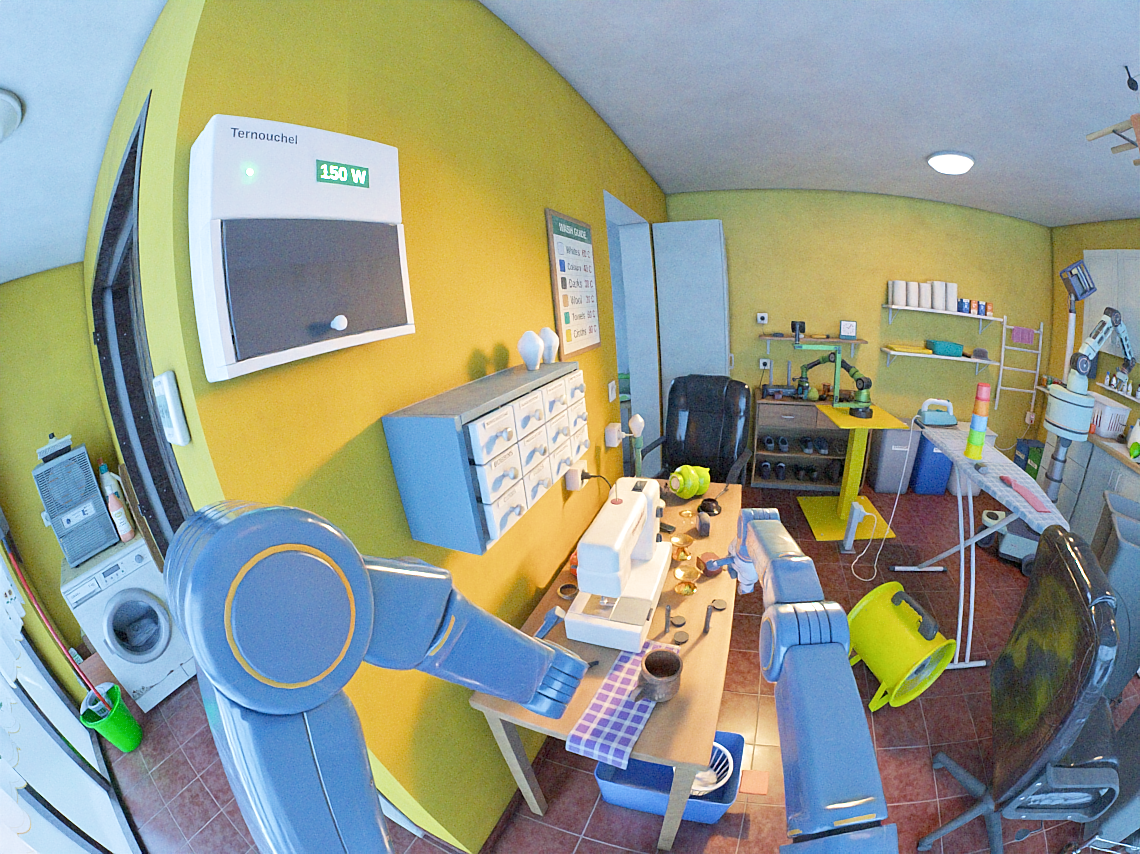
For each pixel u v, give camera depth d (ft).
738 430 7.044
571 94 3.923
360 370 1.879
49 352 2.906
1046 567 1.667
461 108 2.257
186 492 1.553
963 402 8.207
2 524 1.718
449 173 2.292
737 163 6.935
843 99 3.500
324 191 1.246
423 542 2.376
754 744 3.858
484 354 2.898
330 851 0.363
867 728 0.811
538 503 3.820
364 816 0.450
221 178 0.830
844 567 6.725
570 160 4.043
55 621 2.692
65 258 2.690
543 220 3.576
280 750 0.374
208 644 0.320
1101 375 4.161
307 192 1.174
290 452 1.524
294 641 0.423
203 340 1.046
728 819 2.977
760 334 10.140
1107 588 0.899
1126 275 2.373
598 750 2.108
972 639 4.090
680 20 2.483
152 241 0.993
